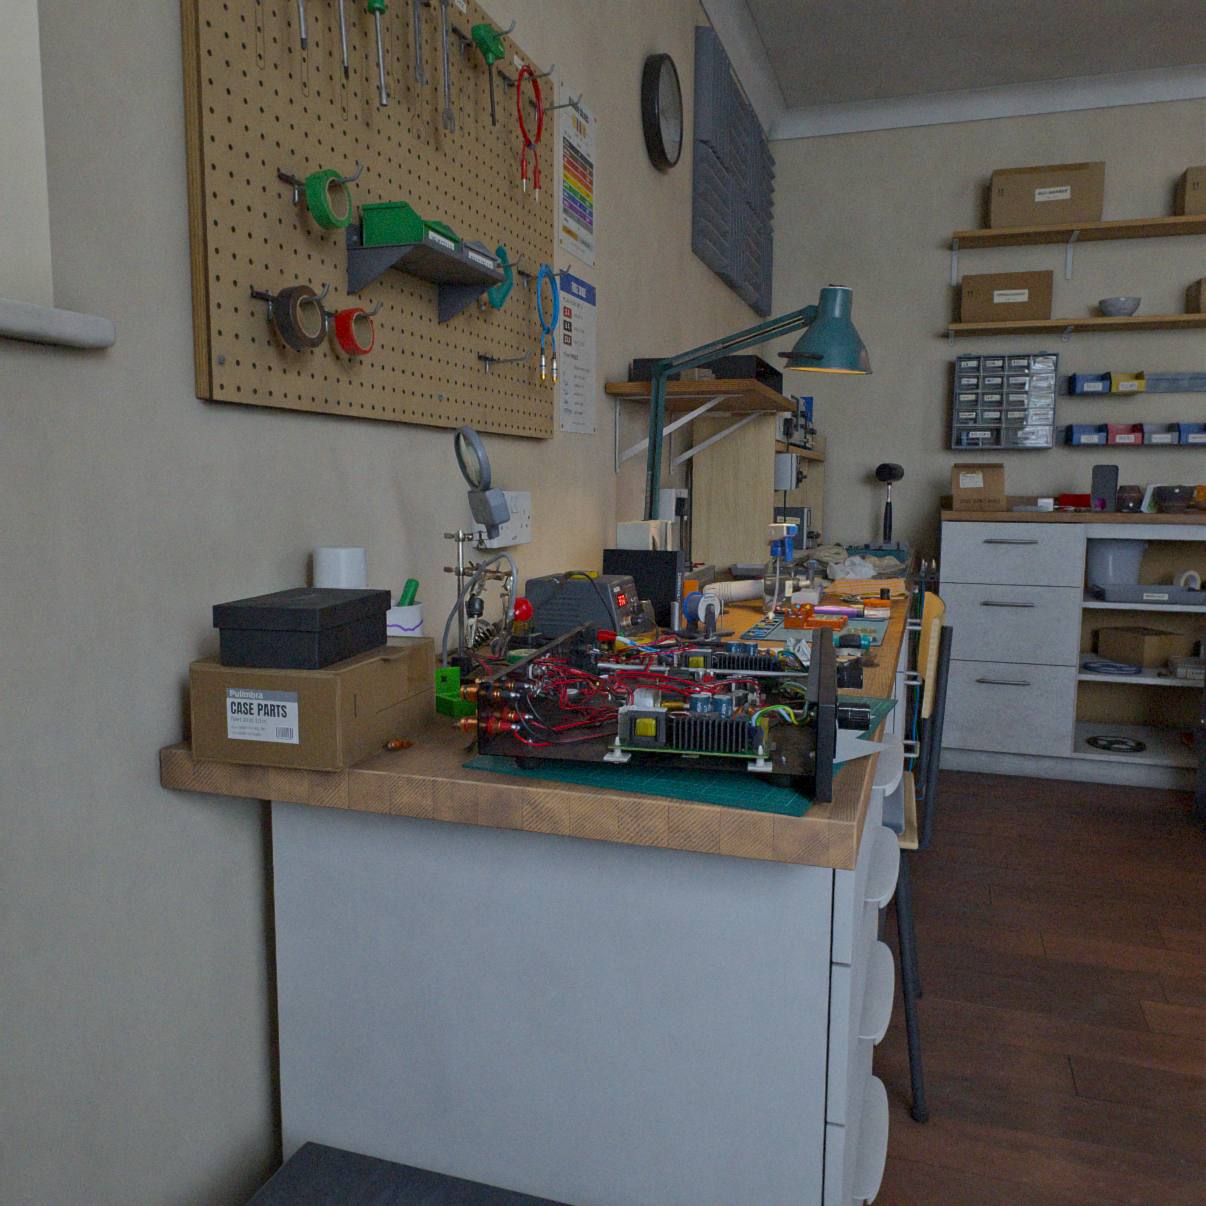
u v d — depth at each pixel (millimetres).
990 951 2164
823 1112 875
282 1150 1166
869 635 1594
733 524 2810
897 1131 1561
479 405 1529
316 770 894
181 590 970
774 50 3333
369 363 1230
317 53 1103
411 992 994
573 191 1934
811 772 794
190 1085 1012
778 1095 886
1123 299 3472
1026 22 3122
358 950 1008
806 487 3681
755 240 3624
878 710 1107
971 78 3554
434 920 977
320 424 1177
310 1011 1035
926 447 3906
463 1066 984
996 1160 1495
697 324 2964
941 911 2367
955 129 3754
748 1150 900
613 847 910
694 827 789
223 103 964
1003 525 3338
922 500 3932
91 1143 892
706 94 2811
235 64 978
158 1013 965
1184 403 3617
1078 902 2422
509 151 1594
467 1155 994
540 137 1590
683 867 891
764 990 879
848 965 860
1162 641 3463
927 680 1519
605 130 2102
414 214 1156
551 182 1768
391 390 1282
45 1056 841
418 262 1239
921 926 2285
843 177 3895
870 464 3979
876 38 3239
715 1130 908
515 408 1659
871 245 3890
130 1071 933
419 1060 1000
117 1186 924
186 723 985
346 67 1065
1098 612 3753
